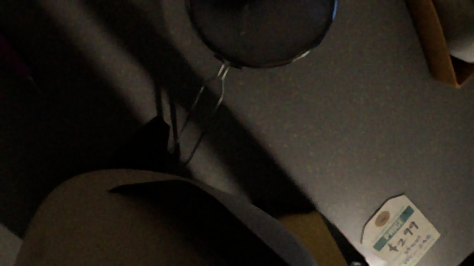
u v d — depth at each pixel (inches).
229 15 7.61
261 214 2.32
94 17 7.06
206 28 7.18
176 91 8.05
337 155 9.61
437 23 7.71
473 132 10.88
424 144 10.34
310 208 10.01
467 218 12.60
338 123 9.27
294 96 8.73
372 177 10.20
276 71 8.41
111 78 7.60
